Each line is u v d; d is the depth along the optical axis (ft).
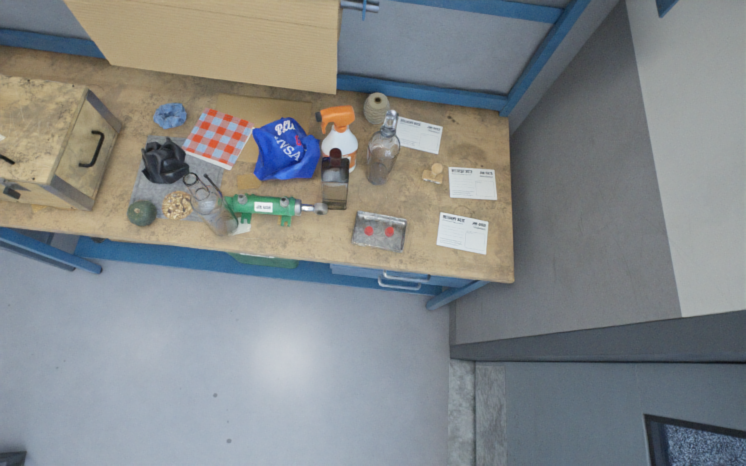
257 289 6.079
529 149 4.018
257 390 5.606
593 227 2.825
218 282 6.067
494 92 3.869
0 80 2.989
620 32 2.772
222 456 5.302
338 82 3.760
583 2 2.714
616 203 2.610
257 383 5.637
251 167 3.579
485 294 4.776
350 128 3.801
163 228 3.324
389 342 5.975
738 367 2.087
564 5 2.906
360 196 3.570
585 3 2.720
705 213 1.949
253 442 5.386
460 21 3.125
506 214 3.629
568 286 3.052
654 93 2.382
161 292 5.948
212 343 5.766
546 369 3.950
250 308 5.976
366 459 5.429
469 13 3.048
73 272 5.941
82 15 2.506
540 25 3.089
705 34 2.068
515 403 4.520
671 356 2.203
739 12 1.891
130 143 3.561
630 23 2.676
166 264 5.507
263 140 3.406
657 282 2.196
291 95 3.873
